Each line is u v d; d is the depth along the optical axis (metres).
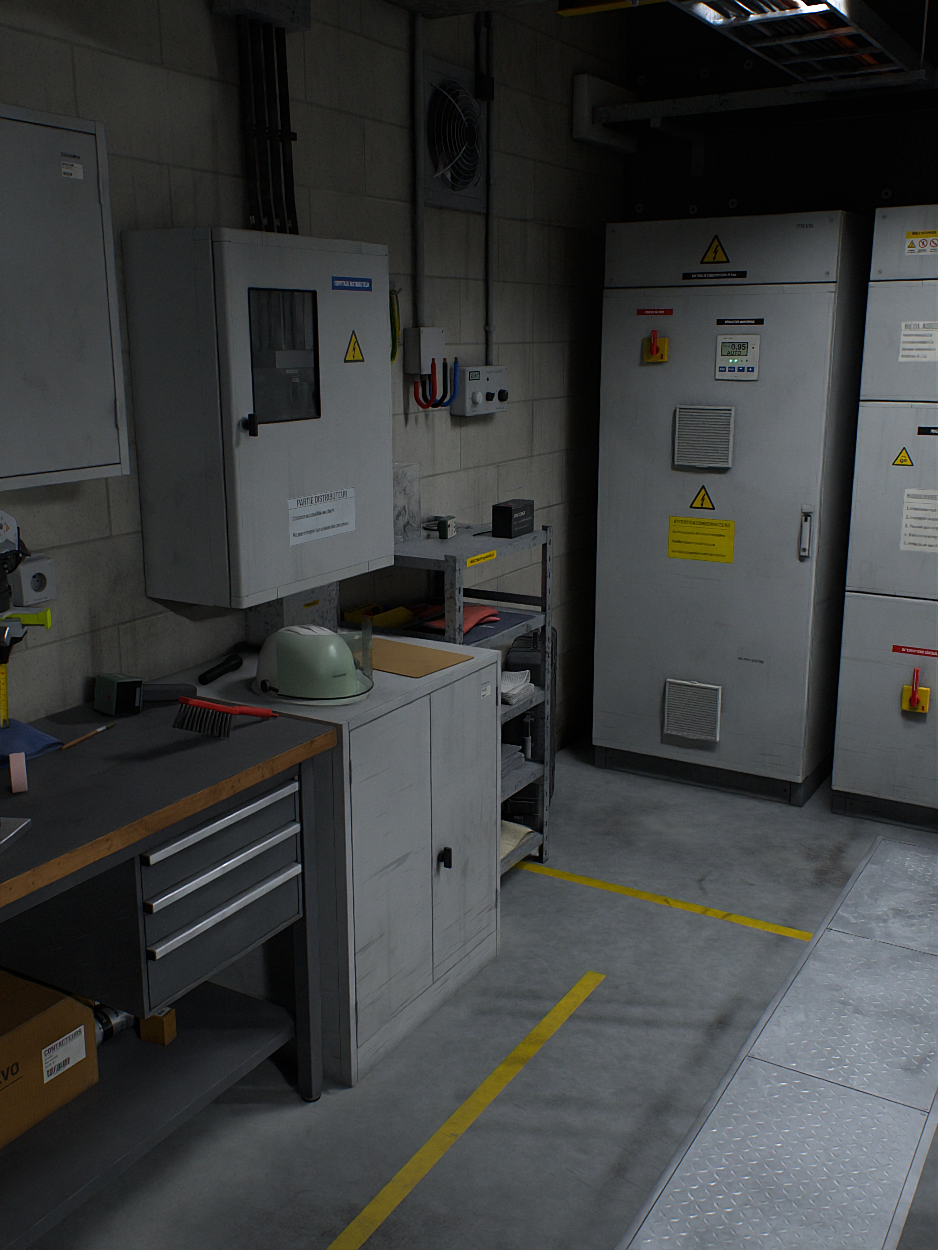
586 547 4.840
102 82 2.516
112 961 2.181
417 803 2.804
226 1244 2.252
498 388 3.954
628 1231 2.274
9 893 1.815
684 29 4.507
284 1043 2.608
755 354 3.985
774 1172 2.432
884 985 3.114
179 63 2.691
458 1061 2.798
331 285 2.778
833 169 4.339
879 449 3.853
